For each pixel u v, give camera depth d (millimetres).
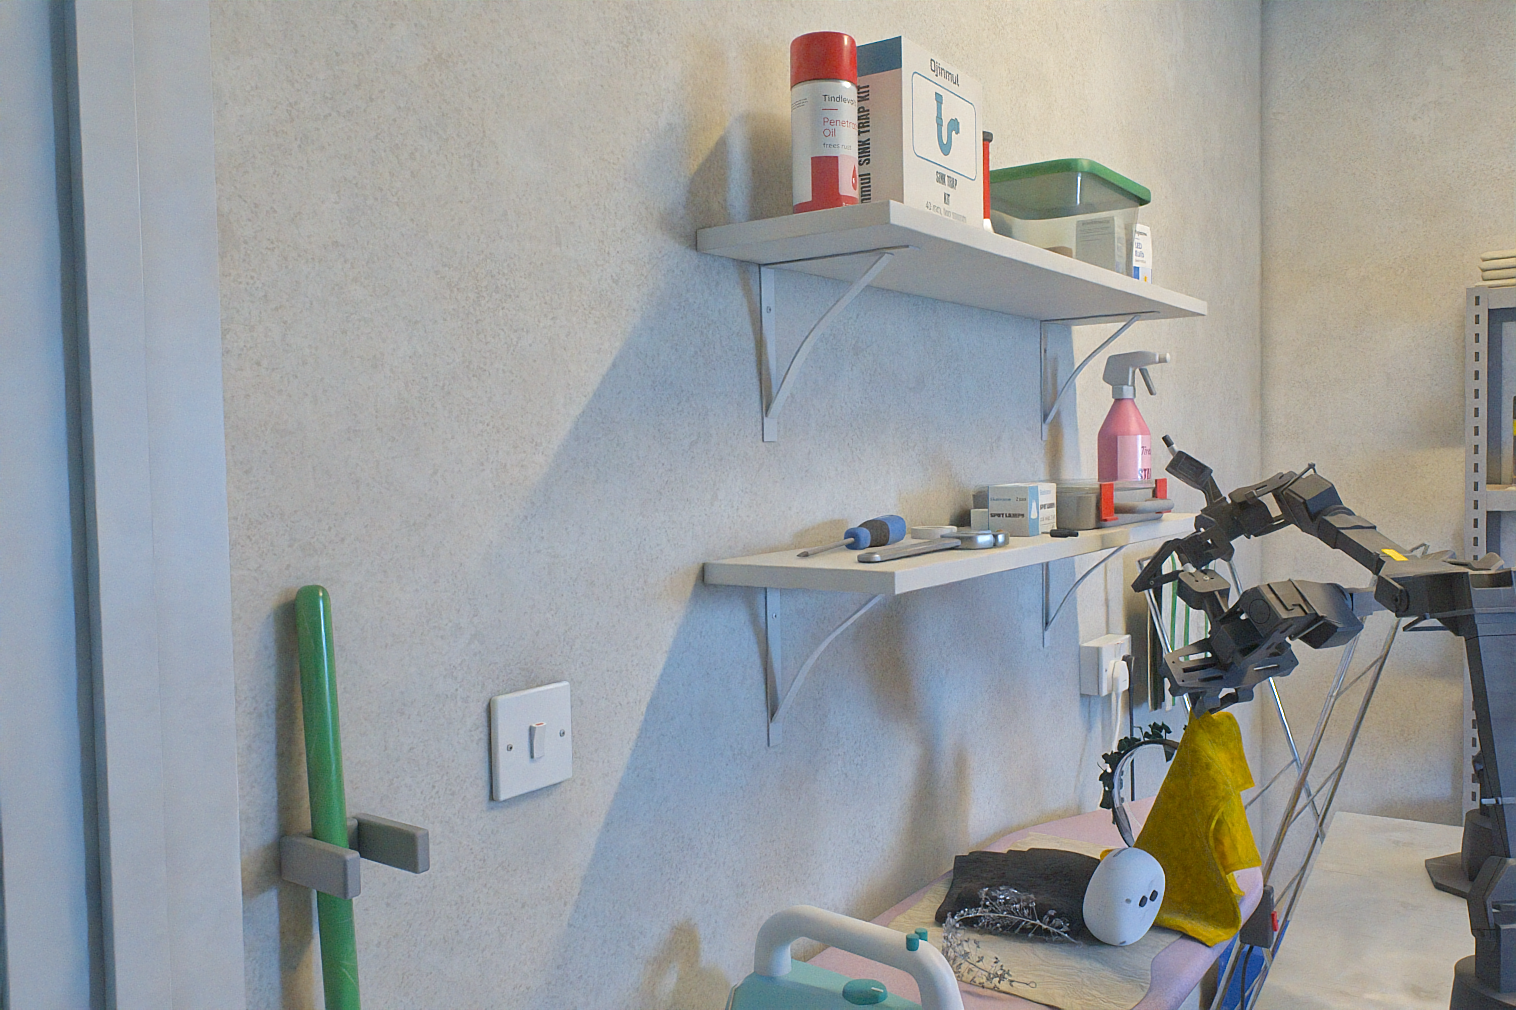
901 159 1201
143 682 606
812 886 1376
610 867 1100
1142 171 2287
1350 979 1252
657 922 1155
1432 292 2822
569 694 1043
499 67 983
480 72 967
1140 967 1285
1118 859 1341
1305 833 3040
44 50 577
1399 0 2835
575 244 1056
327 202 854
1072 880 1454
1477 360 2465
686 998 1192
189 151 635
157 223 622
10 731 568
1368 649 2936
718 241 1175
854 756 1449
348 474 870
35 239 574
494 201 980
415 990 923
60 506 585
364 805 884
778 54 1305
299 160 836
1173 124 2439
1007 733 1809
